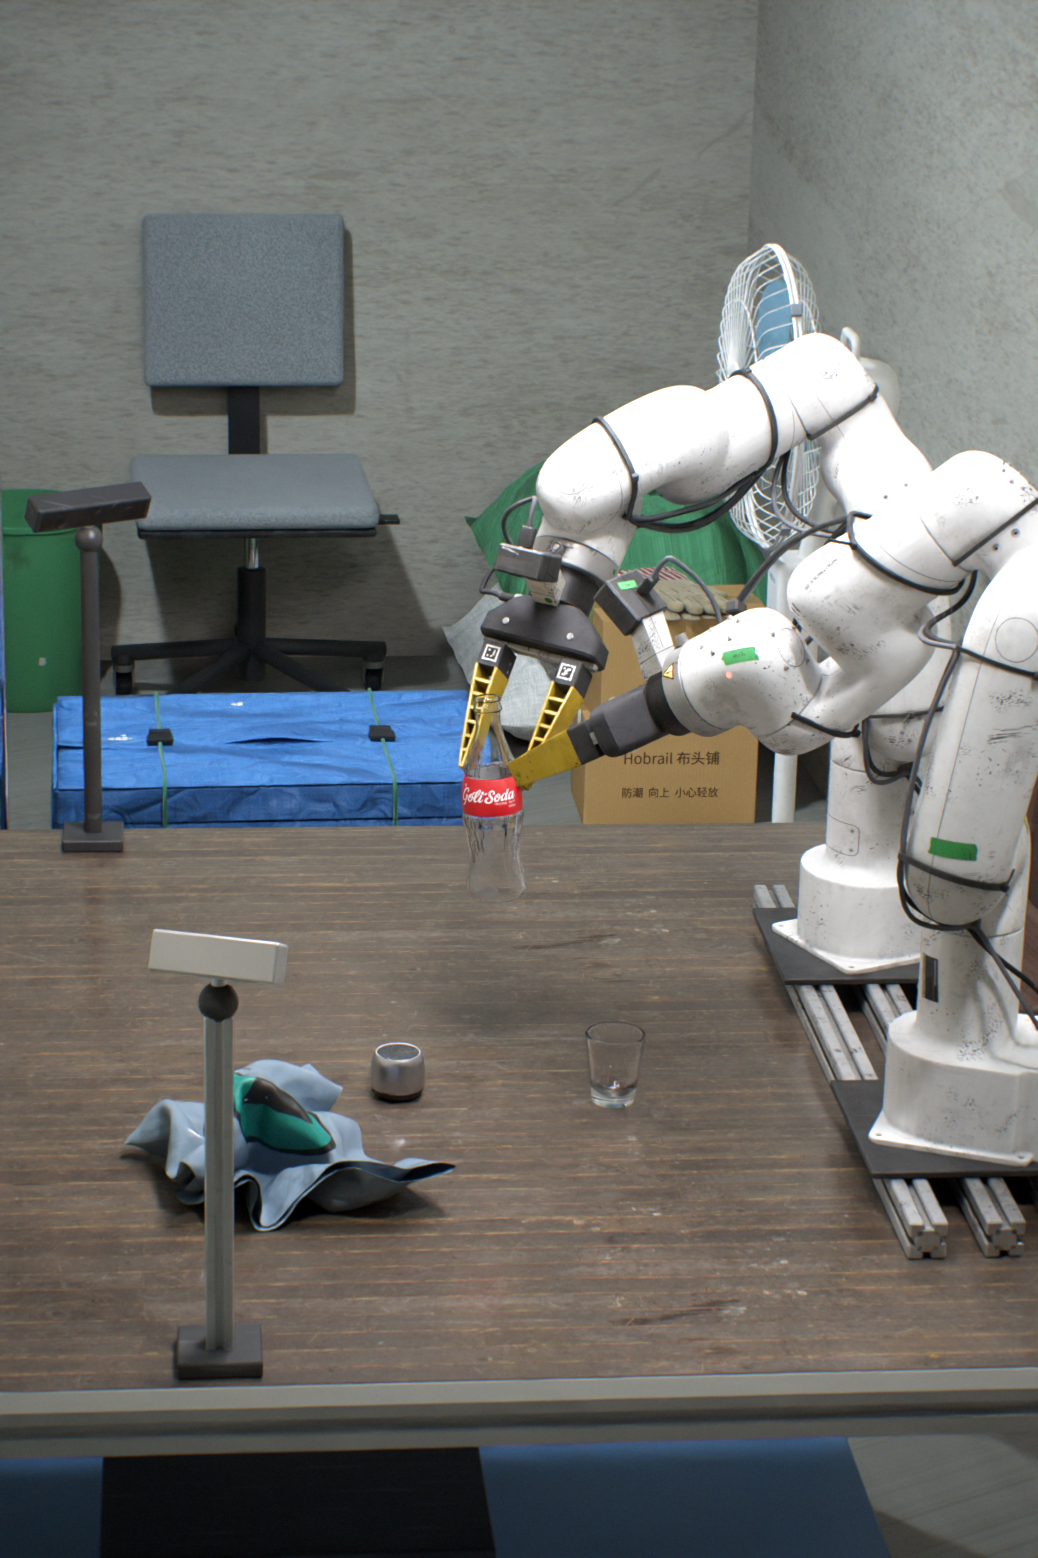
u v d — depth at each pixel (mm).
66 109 6350
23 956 3127
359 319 6542
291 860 3386
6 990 3048
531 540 2853
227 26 6339
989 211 4867
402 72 6406
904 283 5366
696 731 2700
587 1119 2813
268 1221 2612
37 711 6355
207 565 6656
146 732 4620
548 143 6482
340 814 4444
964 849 2520
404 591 6723
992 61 4837
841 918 3045
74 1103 2820
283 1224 2615
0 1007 3011
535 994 3068
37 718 6326
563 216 6530
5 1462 3317
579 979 3104
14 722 6300
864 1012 3037
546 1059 2929
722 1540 3211
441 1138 2771
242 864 3372
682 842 3462
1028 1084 2649
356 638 6741
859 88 5644
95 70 6334
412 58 6400
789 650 2644
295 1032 2972
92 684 3362
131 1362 2403
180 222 6367
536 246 6541
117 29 6316
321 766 4481
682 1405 2423
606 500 2870
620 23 6428
